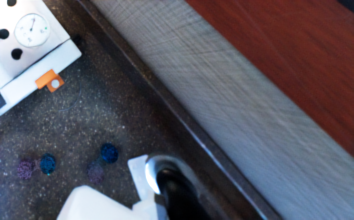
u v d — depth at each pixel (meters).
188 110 0.198
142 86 0.232
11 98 0.189
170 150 0.237
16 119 0.263
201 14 0.104
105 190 0.231
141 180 0.227
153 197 0.142
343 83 0.069
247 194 0.173
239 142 0.154
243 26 0.088
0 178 0.245
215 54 0.118
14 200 0.237
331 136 0.084
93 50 0.280
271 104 0.106
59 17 0.300
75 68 0.275
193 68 0.147
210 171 0.211
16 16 0.207
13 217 0.232
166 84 0.205
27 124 0.260
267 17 0.077
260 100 0.110
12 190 0.240
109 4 0.205
